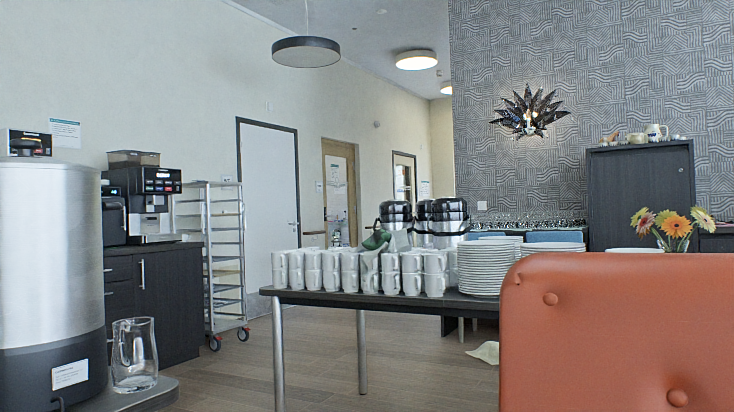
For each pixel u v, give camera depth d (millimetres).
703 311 614
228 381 3190
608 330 661
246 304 5009
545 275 726
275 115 5543
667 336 627
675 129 3742
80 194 875
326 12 5351
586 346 669
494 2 4409
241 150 5038
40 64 3347
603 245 3450
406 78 8135
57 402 821
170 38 4310
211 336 3901
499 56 4389
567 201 4119
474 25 4499
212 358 3727
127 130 3905
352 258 1968
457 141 4583
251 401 2829
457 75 4580
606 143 3553
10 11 3196
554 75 4164
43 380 808
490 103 4431
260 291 2189
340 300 1981
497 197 4404
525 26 4278
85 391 864
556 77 4157
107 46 3784
